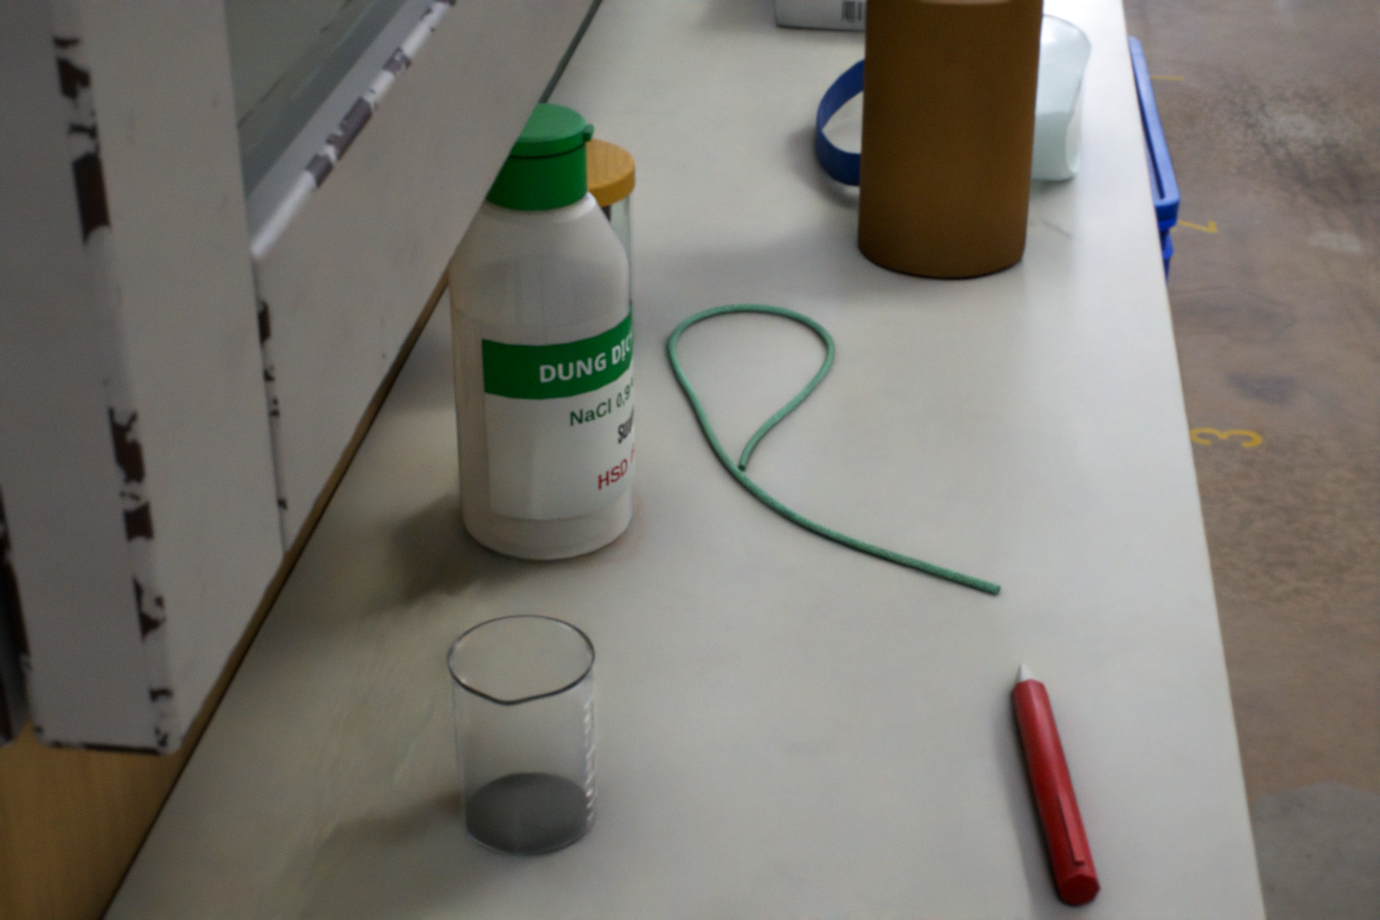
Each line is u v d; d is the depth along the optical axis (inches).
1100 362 42.16
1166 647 33.50
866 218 46.15
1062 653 33.37
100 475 8.21
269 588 34.63
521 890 28.55
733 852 29.22
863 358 42.34
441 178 12.80
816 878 28.74
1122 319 43.87
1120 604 34.58
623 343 34.67
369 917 28.09
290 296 9.98
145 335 8.19
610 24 60.90
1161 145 100.88
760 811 29.99
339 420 10.92
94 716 8.77
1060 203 49.27
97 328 7.91
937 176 44.48
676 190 50.02
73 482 8.24
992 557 35.84
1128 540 36.30
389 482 38.09
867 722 31.81
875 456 38.88
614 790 30.41
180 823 29.79
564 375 33.99
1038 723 30.87
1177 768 30.82
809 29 60.46
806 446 39.21
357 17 12.41
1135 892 28.48
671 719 31.88
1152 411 40.37
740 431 39.72
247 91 14.60
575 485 34.99
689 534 36.51
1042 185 50.23
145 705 8.71
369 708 32.14
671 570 35.51
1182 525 36.73
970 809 30.01
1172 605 34.55
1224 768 30.82
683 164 51.45
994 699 32.31
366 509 37.27
